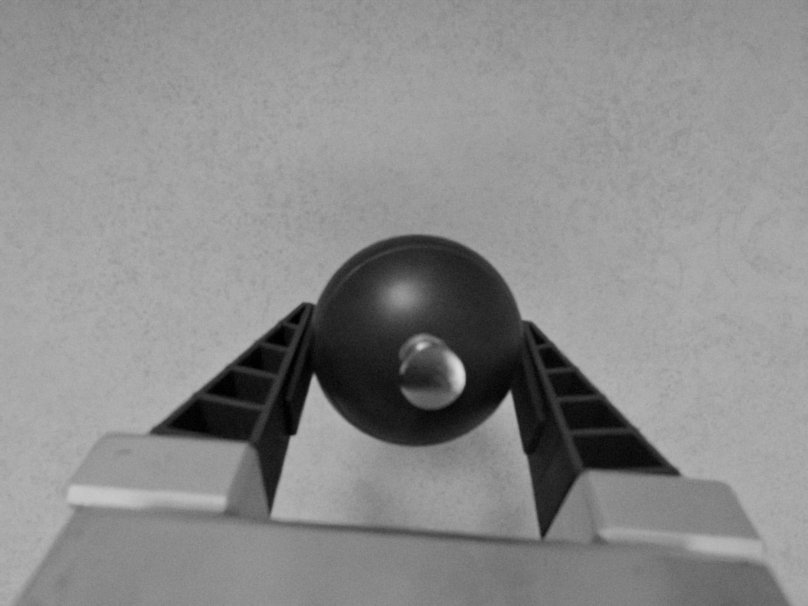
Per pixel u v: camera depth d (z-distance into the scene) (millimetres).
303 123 204
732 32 210
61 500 217
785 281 226
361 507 227
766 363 231
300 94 202
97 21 194
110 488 64
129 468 66
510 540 52
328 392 98
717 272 224
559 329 222
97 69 196
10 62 194
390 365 90
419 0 201
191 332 212
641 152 214
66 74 195
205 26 197
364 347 90
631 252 220
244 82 200
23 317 206
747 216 221
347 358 92
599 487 69
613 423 89
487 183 212
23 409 211
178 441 71
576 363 225
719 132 216
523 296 219
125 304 208
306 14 198
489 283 95
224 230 207
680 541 64
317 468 223
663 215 219
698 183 218
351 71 202
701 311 225
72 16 193
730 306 226
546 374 98
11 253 203
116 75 197
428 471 227
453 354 76
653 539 64
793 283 227
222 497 64
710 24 209
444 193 211
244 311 212
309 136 204
